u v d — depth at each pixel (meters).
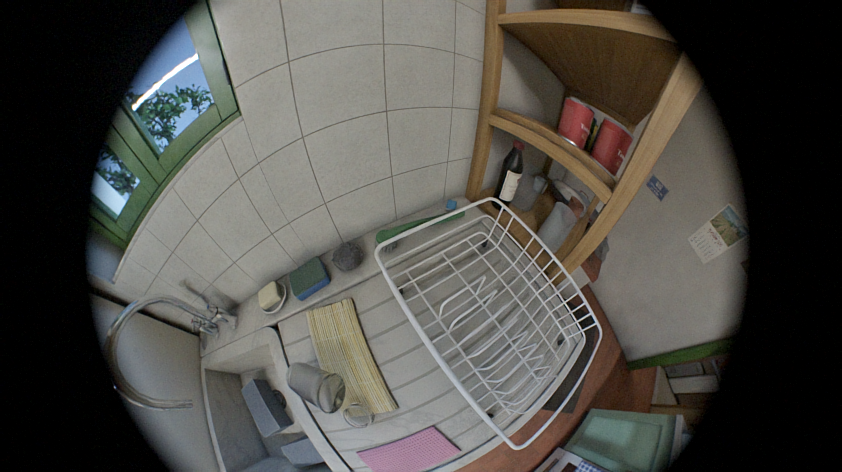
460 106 0.277
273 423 0.147
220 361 0.143
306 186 0.253
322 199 0.295
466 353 0.273
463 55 0.158
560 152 0.194
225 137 0.075
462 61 0.172
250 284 0.285
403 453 0.132
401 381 0.242
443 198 0.493
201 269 0.136
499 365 0.250
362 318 0.314
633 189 0.077
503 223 0.480
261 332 0.251
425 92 0.223
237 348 0.197
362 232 0.422
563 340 0.237
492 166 0.507
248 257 0.245
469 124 0.328
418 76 0.187
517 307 0.320
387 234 0.378
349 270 0.364
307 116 0.160
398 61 0.147
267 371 0.314
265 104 0.093
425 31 0.097
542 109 0.365
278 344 0.245
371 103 0.202
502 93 0.276
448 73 0.196
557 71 0.170
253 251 0.248
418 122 0.276
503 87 0.258
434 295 0.344
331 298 0.335
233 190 0.144
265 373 0.306
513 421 0.161
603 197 0.146
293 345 0.259
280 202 0.236
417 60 0.155
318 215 0.314
